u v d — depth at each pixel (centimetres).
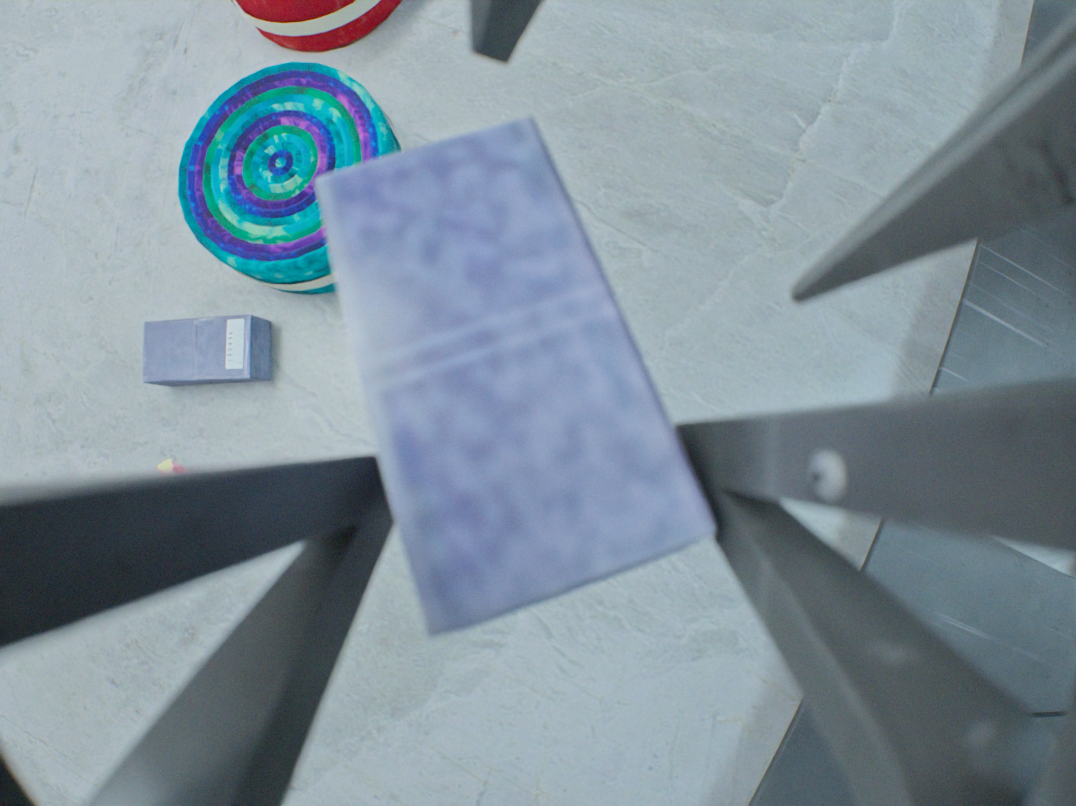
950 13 37.6
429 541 7.6
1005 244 34.0
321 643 6.9
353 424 37.1
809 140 37.3
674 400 36.7
